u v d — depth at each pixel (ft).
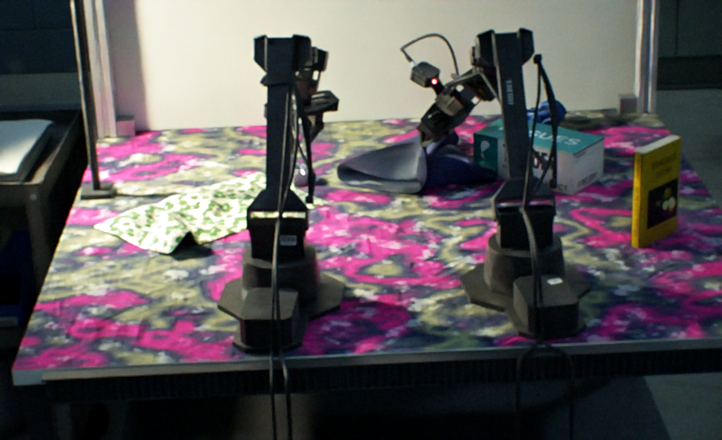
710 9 19.994
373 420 11.183
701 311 7.968
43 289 8.543
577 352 7.618
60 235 12.429
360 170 9.895
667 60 20.488
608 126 10.728
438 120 9.759
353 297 8.290
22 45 22.248
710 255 8.621
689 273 8.409
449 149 10.038
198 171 10.205
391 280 8.475
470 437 10.906
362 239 9.027
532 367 7.629
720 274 8.382
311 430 11.084
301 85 9.397
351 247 8.923
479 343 7.729
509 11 10.773
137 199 9.771
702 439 12.190
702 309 7.990
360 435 10.991
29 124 11.270
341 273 8.588
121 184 10.034
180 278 8.609
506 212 8.116
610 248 8.766
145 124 11.017
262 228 8.104
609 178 9.793
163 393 7.632
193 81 10.903
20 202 10.210
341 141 10.652
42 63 22.351
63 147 10.908
